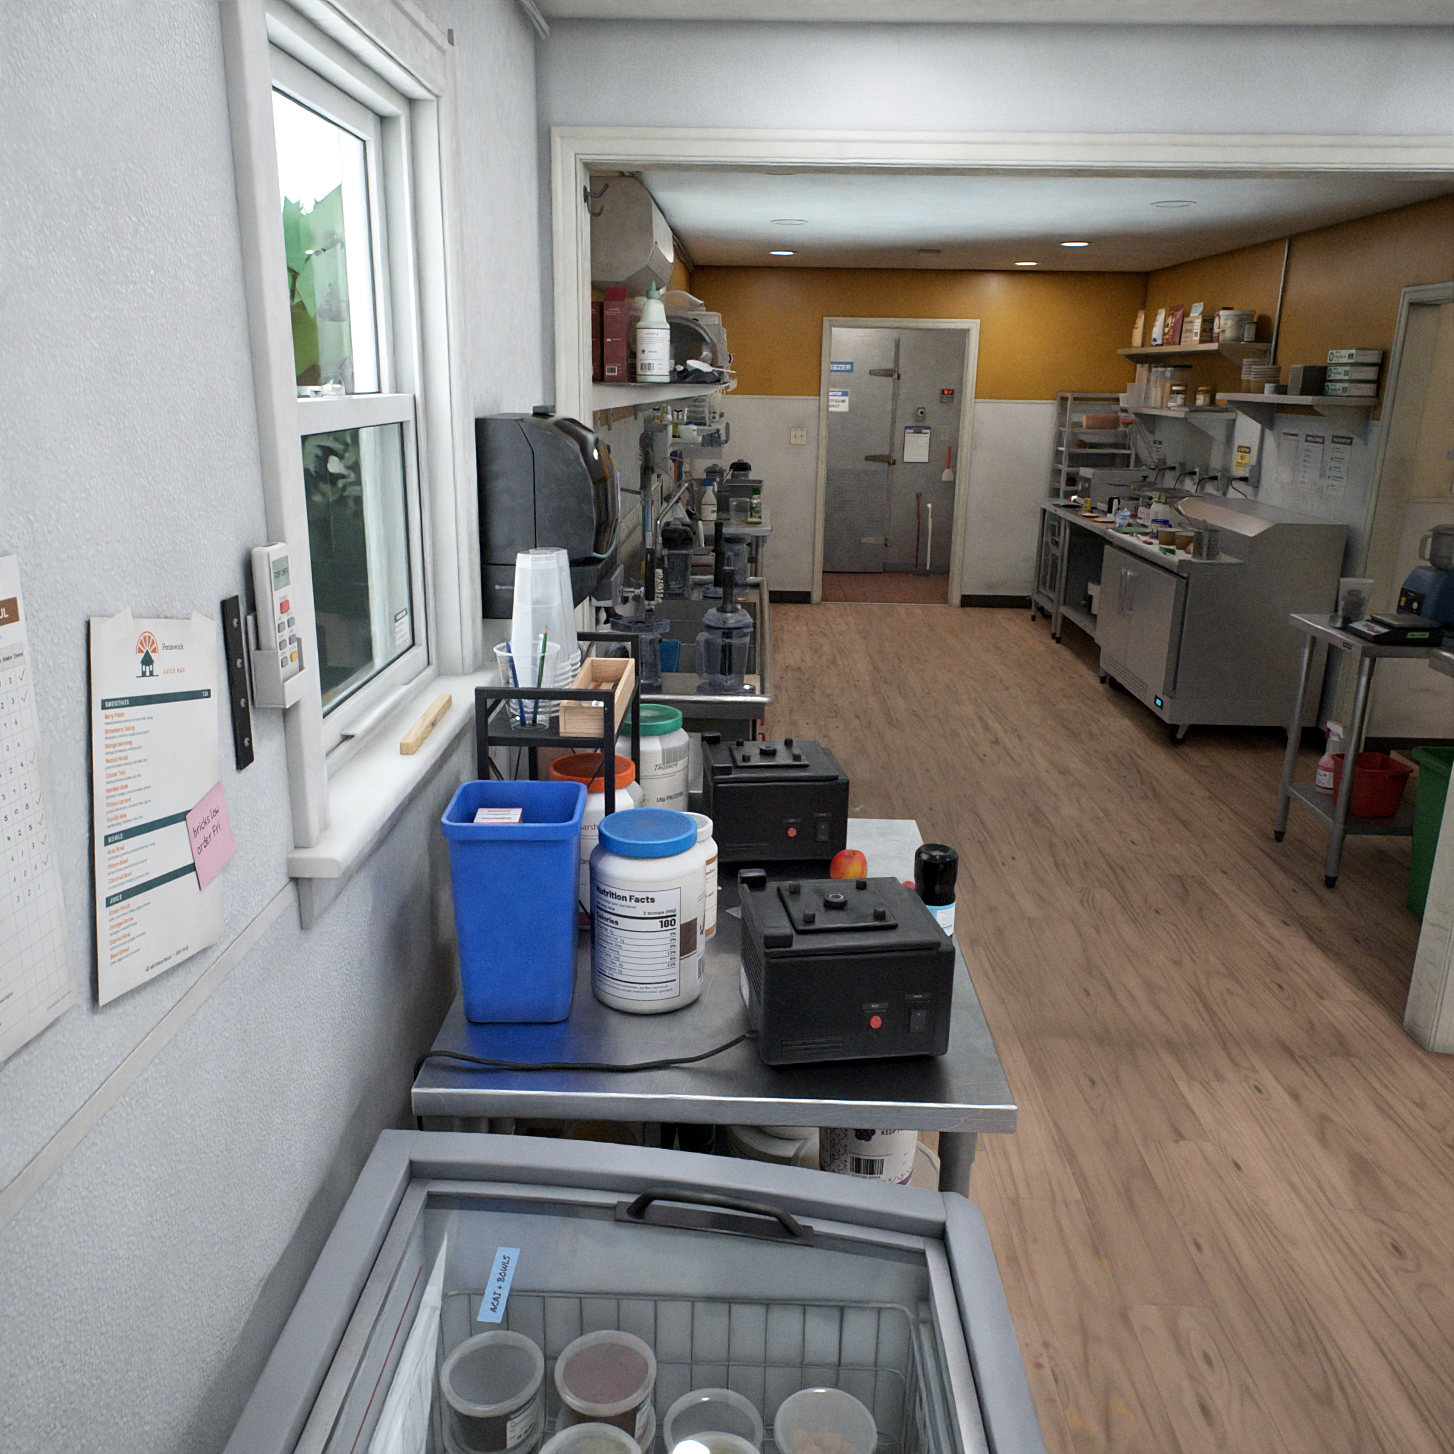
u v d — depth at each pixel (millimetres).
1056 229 6325
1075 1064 3200
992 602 9455
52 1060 896
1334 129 2689
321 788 1400
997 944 3864
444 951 2056
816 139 2705
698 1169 1468
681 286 7963
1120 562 6587
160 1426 1082
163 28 1027
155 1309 1066
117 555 969
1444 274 5009
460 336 1998
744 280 8851
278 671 1223
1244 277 7050
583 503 2155
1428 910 3304
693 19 2657
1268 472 6648
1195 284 7833
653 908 1664
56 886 882
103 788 947
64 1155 911
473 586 2141
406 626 2018
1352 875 4460
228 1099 1204
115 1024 984
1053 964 3740
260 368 1218
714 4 2546
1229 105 2681
